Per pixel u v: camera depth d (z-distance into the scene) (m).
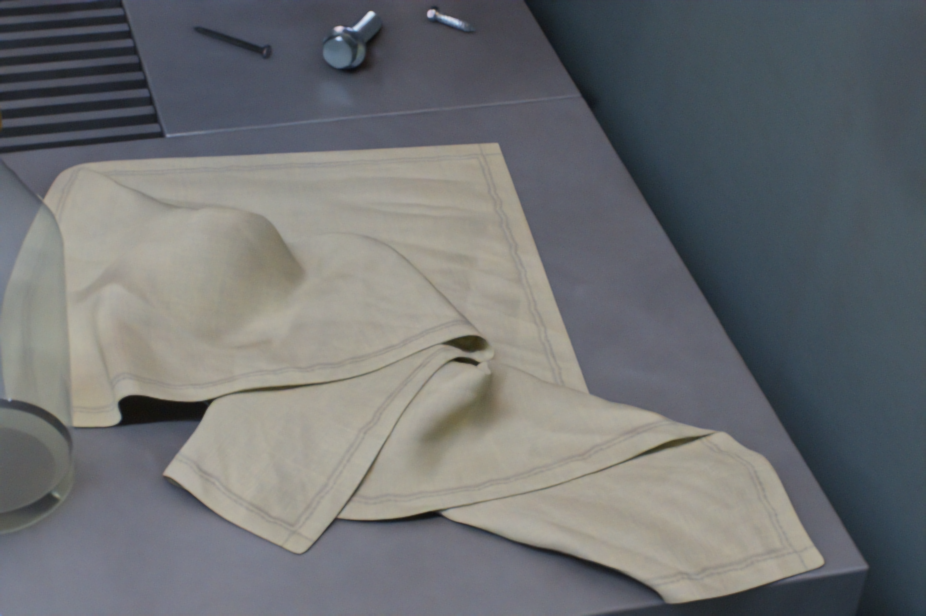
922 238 0.794
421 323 0.870
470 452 0.825
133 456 0.815
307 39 1.077
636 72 1.069
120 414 0.821
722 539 0.790
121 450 0.817
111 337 0.834
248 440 0.813
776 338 0.938
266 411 0.824
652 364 0.884
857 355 0.860
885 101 0.809
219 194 0.959
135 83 1.037
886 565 0.858
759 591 0.785
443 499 0.800
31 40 1.061
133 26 1.075
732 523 0.795
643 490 0.805
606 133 1.125
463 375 0.819
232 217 0.868
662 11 1.024
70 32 1.067
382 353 0.857
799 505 0.820
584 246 0.949
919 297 0.802
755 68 0.924
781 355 0.935
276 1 1.106
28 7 1.085
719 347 0.897
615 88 1.103
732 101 0.954
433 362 0.840
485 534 0.794
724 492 0.801
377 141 1.006
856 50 0.828
